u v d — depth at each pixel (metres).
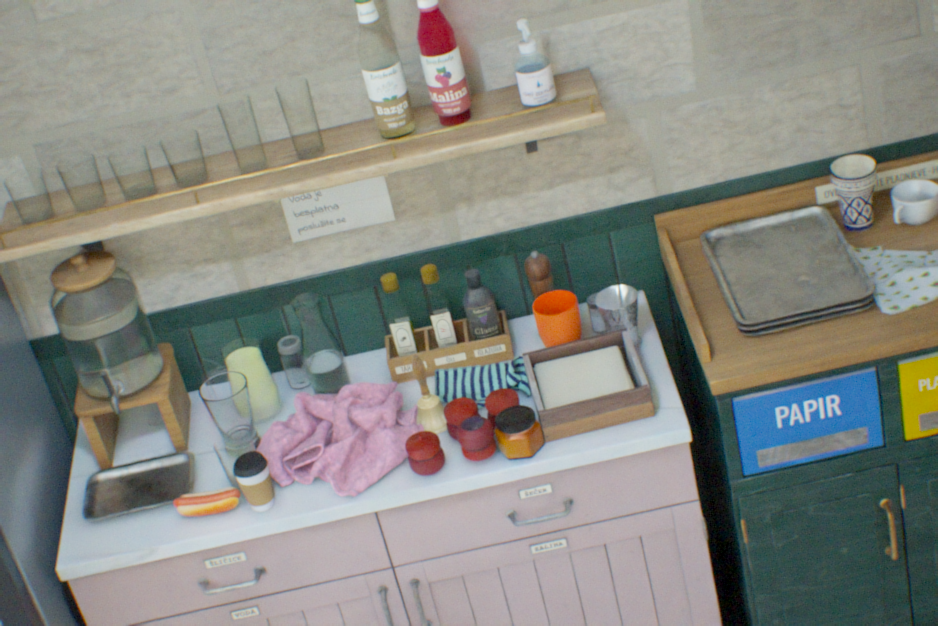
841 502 3.446
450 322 3.601
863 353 3.251
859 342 3.264
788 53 3.497
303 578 3.459
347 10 3.369
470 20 3.400
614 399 3.342
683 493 3.429
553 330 3.532
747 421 3.333
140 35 3.361
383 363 3.715
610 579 3.536
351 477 3.401
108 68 3.390
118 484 3.554
